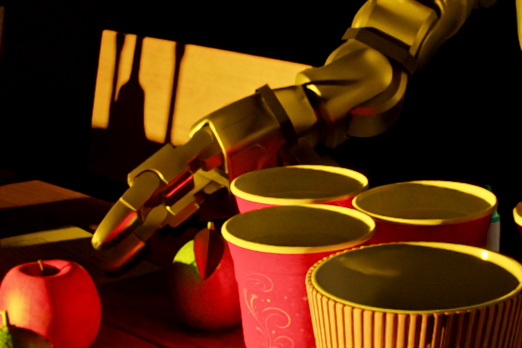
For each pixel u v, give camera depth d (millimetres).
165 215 904
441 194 770
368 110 893
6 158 4470
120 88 1561
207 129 869
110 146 1574
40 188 1210
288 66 1334
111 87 1576
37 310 788
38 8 5225
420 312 566
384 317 569
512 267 625
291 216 735
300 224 735
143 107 1524
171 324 870
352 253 650
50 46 5294
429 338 568
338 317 583
